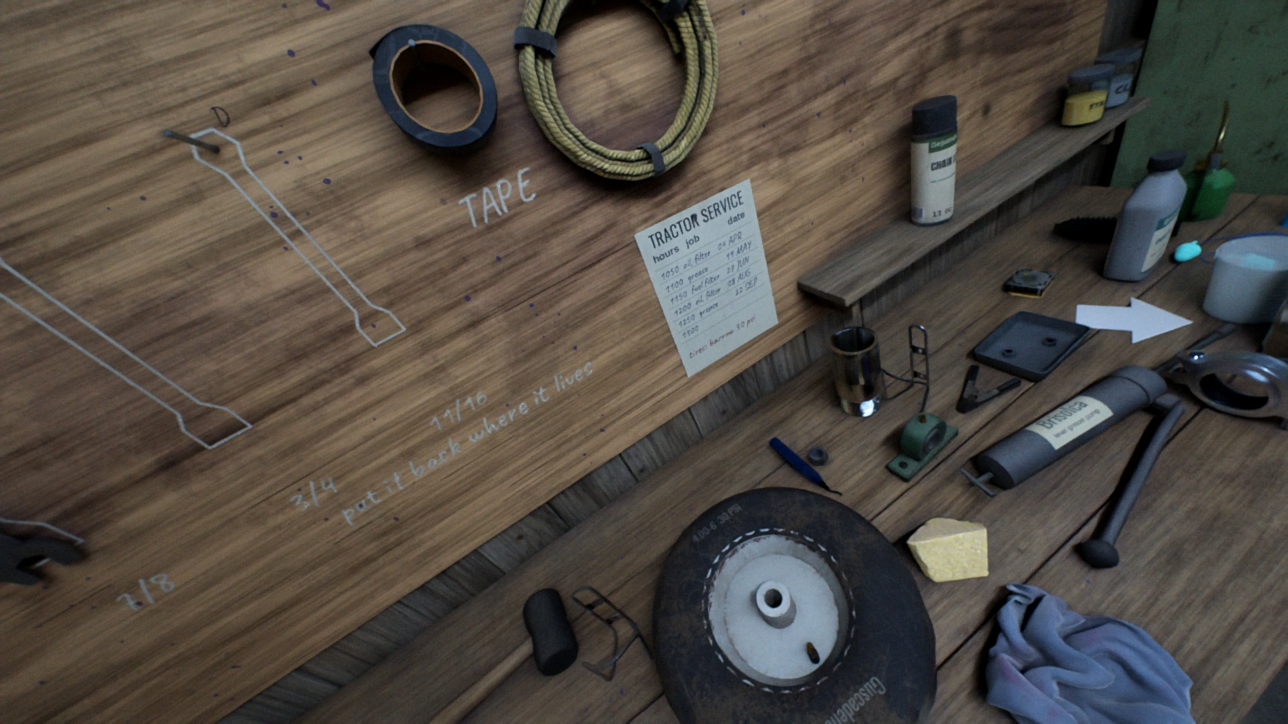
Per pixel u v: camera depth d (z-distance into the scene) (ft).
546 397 2.088
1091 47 2.958
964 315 2.835
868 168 2.457
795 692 1.387
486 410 1.970
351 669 2.254
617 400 2.294
